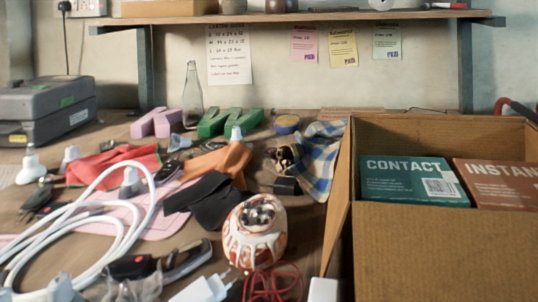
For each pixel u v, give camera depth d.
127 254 0.439
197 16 0.791
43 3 1.074
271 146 0.745
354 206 0.351
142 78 0.987
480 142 0.584
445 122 0.594
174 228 0.482
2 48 1.002
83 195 0.527
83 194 0.529
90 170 0.608
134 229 0.476
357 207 0.350
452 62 0.964
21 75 1.038
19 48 1.034
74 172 0.621
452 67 0.964
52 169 0.669
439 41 0.966
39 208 0.543
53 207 0.521
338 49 0.990
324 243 0.429
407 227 0.338
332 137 0.750
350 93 0.992
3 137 0.761
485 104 0.958
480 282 0.316
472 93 0.904
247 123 0.827
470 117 0.589
